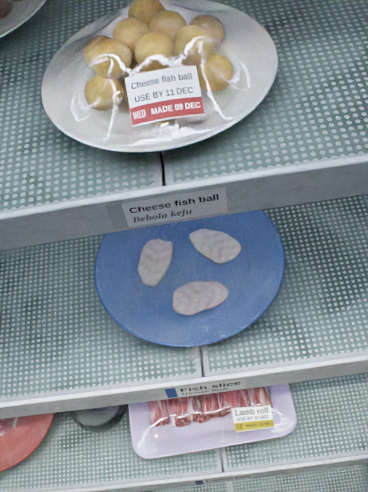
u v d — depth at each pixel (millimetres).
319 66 451
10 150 456
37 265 718
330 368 591
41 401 613
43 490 839
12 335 671
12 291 704
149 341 611
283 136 417
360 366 593
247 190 402
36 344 659
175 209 414
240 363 608
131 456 846
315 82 442
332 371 599
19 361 651
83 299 681
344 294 630
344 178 398
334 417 828
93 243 722
